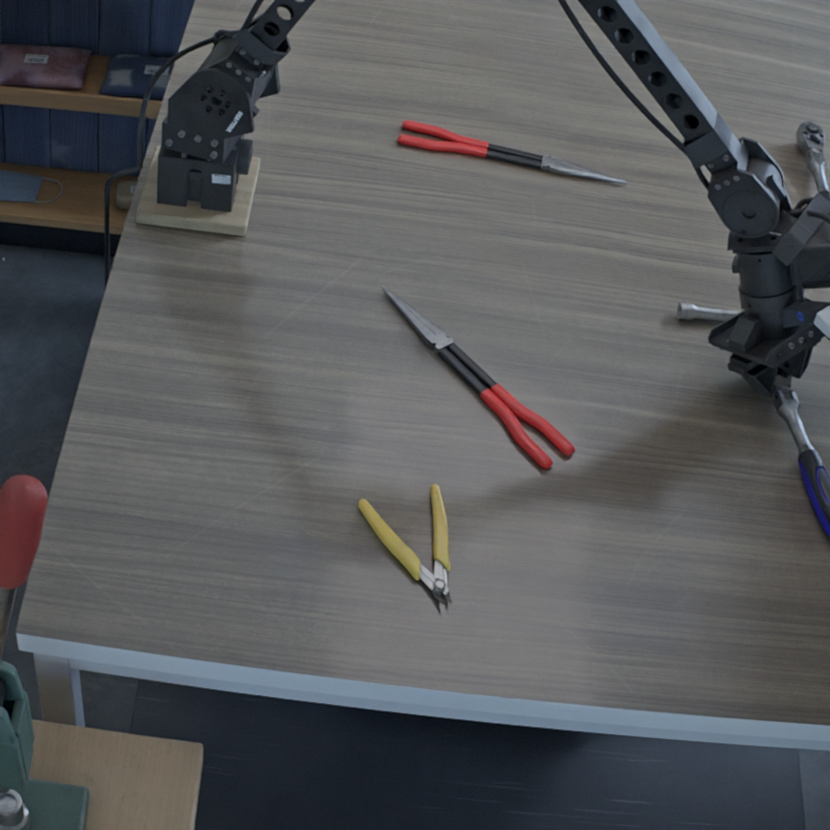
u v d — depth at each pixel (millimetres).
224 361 1442
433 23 1906
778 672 1284
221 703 1892
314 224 1597
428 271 1572
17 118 2668
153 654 1209
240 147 1542
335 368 1457
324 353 1468
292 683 1229
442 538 1320
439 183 1676
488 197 1671
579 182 1716
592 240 1647
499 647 1263
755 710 1253
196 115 1472
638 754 1928
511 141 1751
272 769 1838
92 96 2448
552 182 1708
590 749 1924
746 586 1346
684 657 1282
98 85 2497
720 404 1502
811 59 2003
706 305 1602
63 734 1202
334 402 1426
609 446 1440
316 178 1651
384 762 1869
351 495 1353
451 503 1363
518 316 1545
